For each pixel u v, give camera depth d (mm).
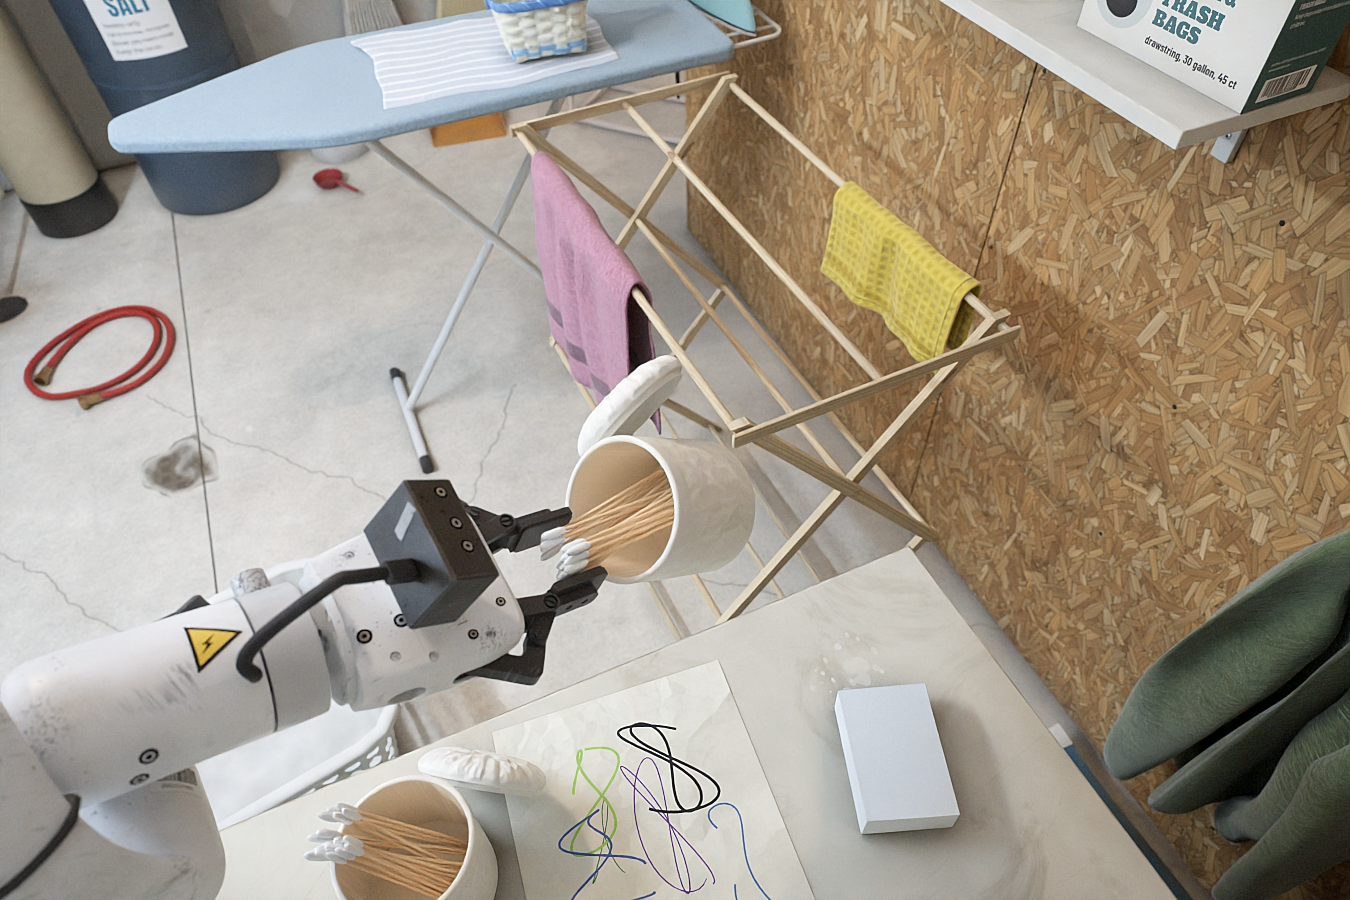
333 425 2245
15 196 2962
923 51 1466
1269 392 1079
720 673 802
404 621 487
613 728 769
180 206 2847
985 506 1730
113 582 1942
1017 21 961
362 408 2284
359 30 2979
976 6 992
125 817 437
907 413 1157
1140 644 1443
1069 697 1676
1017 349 1489
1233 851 1397
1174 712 1198
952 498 1834
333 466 2155
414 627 459
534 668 524
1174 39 857
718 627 834
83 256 2735
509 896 682
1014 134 1335
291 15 2964
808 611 844
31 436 2235
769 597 1893
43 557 1988
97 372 2387
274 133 1492
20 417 2279
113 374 2381
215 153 2743
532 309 2537
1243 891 1208
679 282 2609
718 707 781
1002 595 1777
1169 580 1336
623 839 708
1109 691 1557
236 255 2727
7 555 1993
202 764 1664
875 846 703
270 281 2639
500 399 2298
